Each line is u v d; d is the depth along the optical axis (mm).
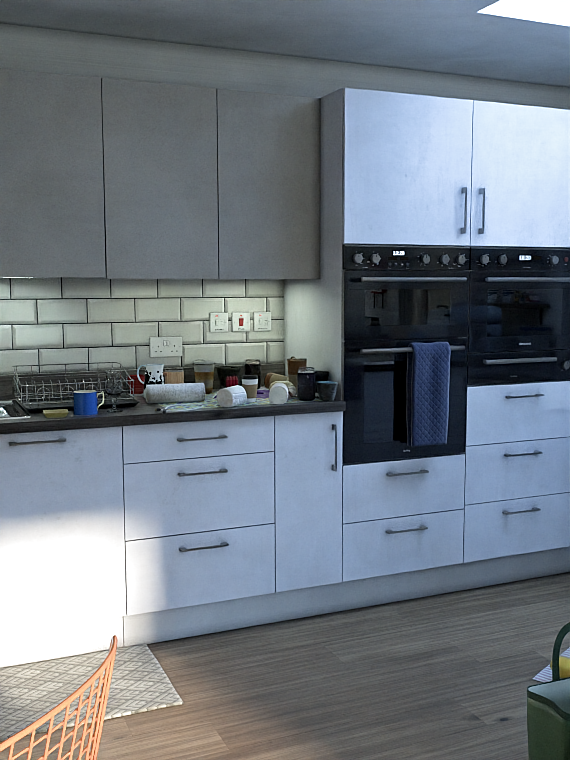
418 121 3452
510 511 3842
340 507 3492
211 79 3710
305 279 3722
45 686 2937
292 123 3464
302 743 2576
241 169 3399
